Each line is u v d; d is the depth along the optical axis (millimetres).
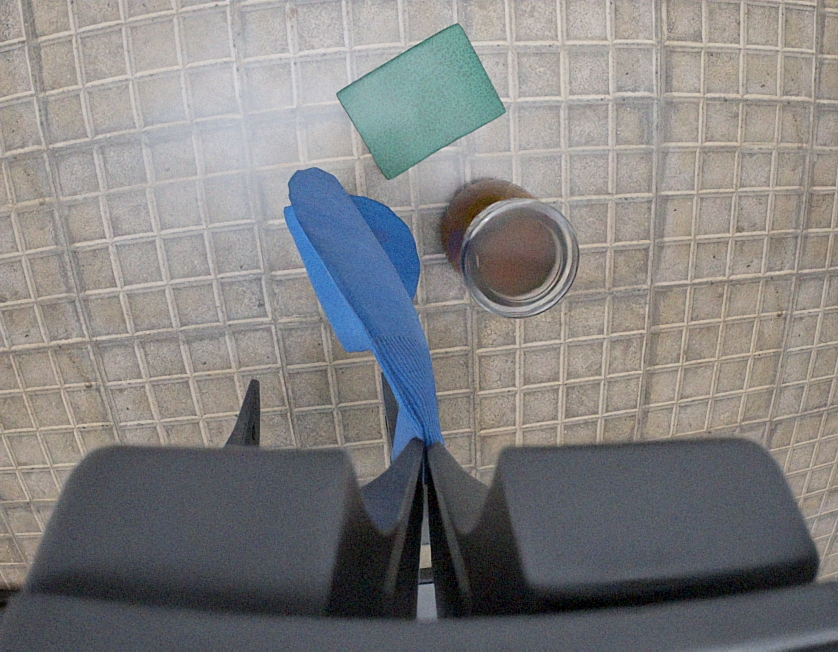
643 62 337
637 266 387
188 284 358
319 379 392
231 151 331
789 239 393
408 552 86
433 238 365
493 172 354
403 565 75
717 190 373
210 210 343
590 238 376
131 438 393
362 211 350
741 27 333
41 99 304
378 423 409
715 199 375
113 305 356
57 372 368
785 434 461
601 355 409
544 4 319
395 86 307
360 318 159
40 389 371
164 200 337
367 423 408
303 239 338
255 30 307
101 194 330
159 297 358
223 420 395
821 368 440
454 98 313
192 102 318
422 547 456
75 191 327
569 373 412
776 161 369
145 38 300
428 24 317
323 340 382
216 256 353
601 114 347
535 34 325
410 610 96
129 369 374
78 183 325
